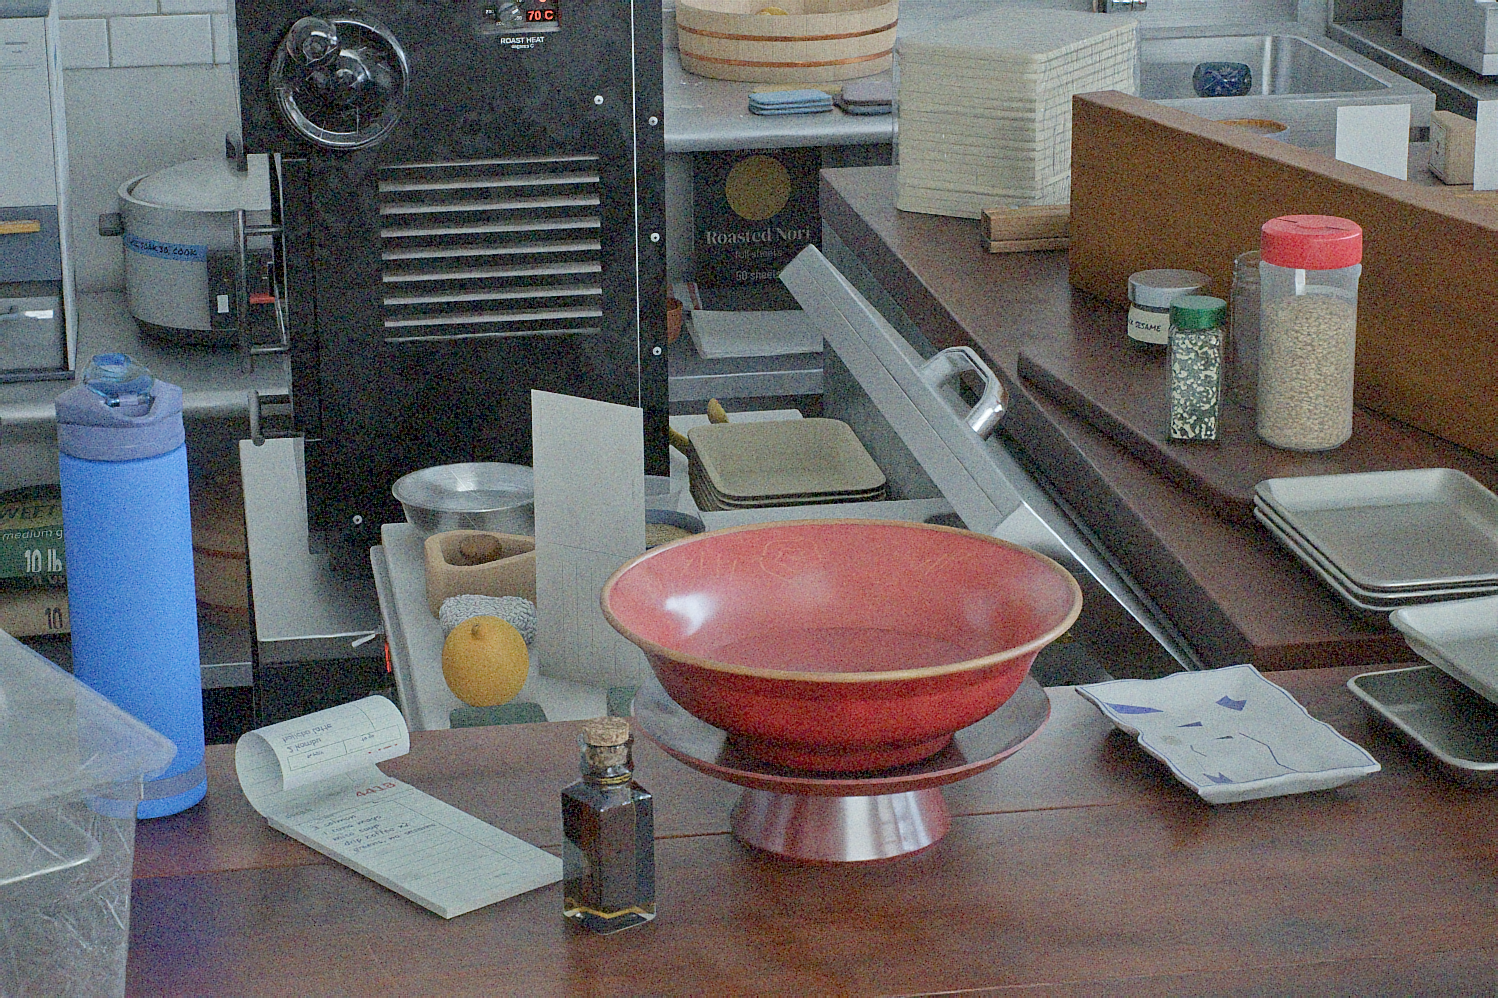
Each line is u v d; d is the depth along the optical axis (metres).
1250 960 1.733
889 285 3.256
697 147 4.634
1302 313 2.484
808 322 4.993
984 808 1.926
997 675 1.794
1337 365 2.493
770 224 5.231
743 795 1.892
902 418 2.416
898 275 3.212
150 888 1.831
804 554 1.975
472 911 1.799
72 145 5.111
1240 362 2.751
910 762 1.841
